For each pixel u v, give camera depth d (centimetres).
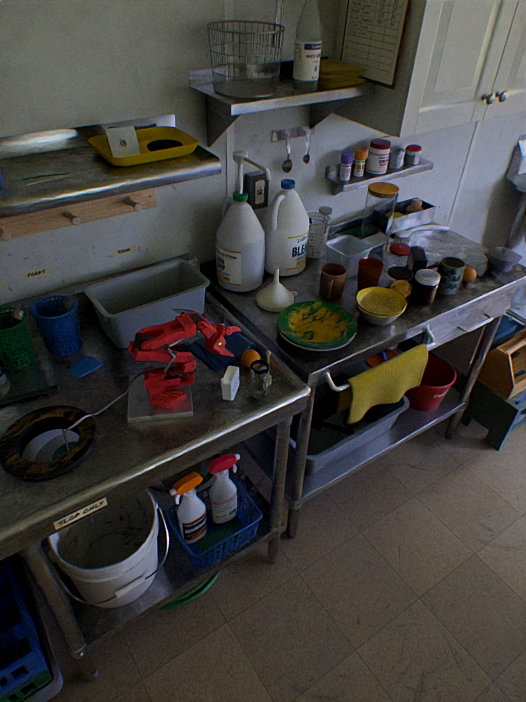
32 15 110.1
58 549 143.0
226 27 133.9
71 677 158.2
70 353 140.5
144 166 120.3
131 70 126.9
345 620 173.5
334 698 156.0
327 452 178.1
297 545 193.9
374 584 183.4
